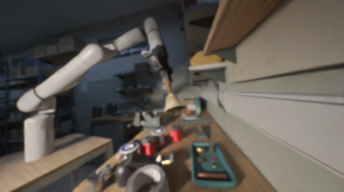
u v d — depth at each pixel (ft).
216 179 1.004
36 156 1.556
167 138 2.031
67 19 6.428
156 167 1.064
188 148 1.610
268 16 0.660
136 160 1.030
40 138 1.600
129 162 0.984
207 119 3.044
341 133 0.366
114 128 4.543
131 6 5.925
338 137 0.375
